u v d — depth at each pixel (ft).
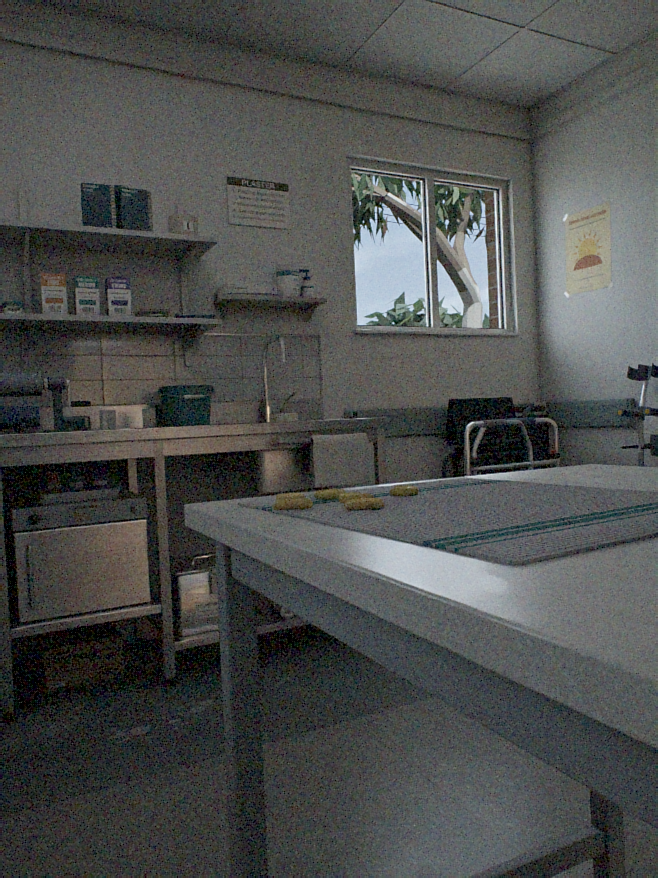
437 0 9.216
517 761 5.747
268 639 9.239
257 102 10.214
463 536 1.816
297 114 10.512
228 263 10.013
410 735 6.293
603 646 0.966
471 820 4.949
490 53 10.595
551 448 12.597
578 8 9.563
